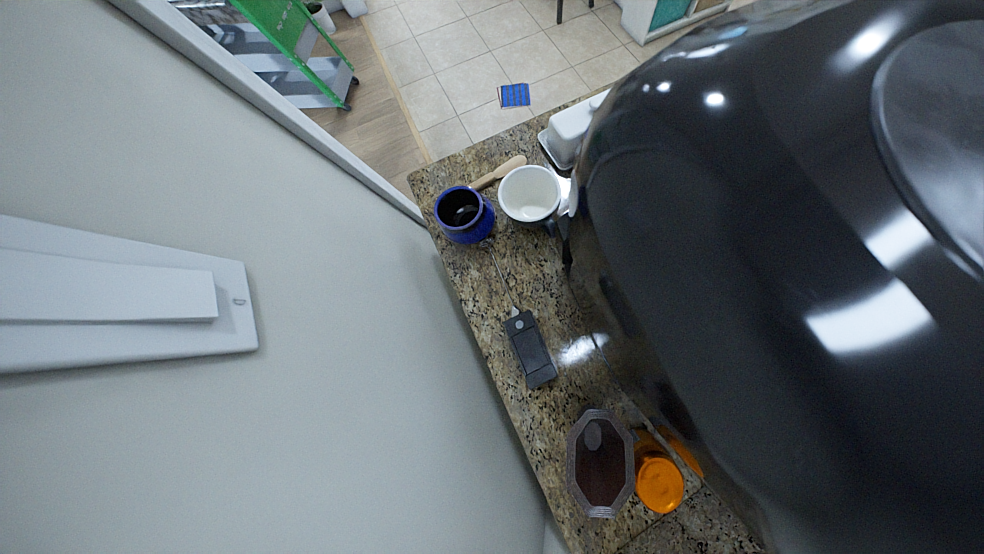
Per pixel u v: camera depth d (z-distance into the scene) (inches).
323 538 5.55
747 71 3.13
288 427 6.00
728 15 3.83
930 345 2.20
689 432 4.23
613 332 6.84
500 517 11.98
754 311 2.73
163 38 7.79
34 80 4.79
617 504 8.45
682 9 66.88
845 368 2.35
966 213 2.49
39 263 3.76
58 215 4.31
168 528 3.83
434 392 12.18
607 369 13.08
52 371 3.58
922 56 3.14
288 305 7.53
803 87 3.03
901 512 2.16
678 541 9.85
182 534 3.92
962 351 2.14
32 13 5.21
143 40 7.27
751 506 3.46
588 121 14.98
